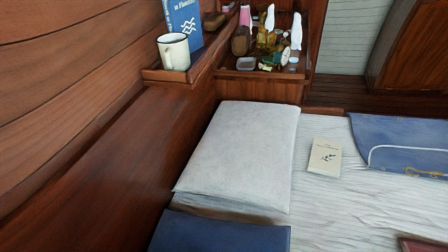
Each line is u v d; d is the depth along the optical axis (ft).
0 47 1.190
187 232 2.183
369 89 8.454
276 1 6.667
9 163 1.253
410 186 2.788
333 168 2.951
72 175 1.513
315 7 6.520
